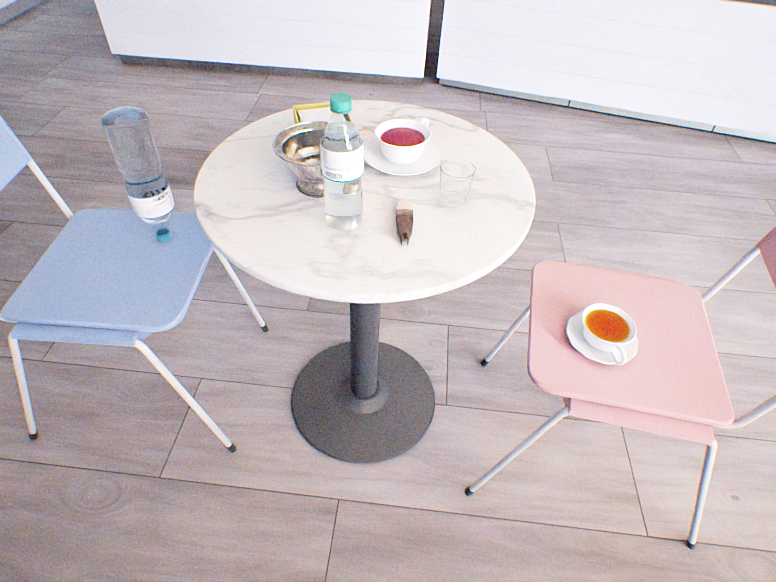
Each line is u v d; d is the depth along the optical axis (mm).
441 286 779
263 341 1638
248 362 1579
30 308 1088
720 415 960
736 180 2377
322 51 2832
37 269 1170
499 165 1017
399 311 1745
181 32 2841
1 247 1904
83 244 1234
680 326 1111
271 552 1205
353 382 1413
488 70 2755
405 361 1579
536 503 1305
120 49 2944
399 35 2732
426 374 1552
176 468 1339
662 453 1412
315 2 2662
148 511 1261
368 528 1250
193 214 1329
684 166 2447
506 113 2763
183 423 1429
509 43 2632
